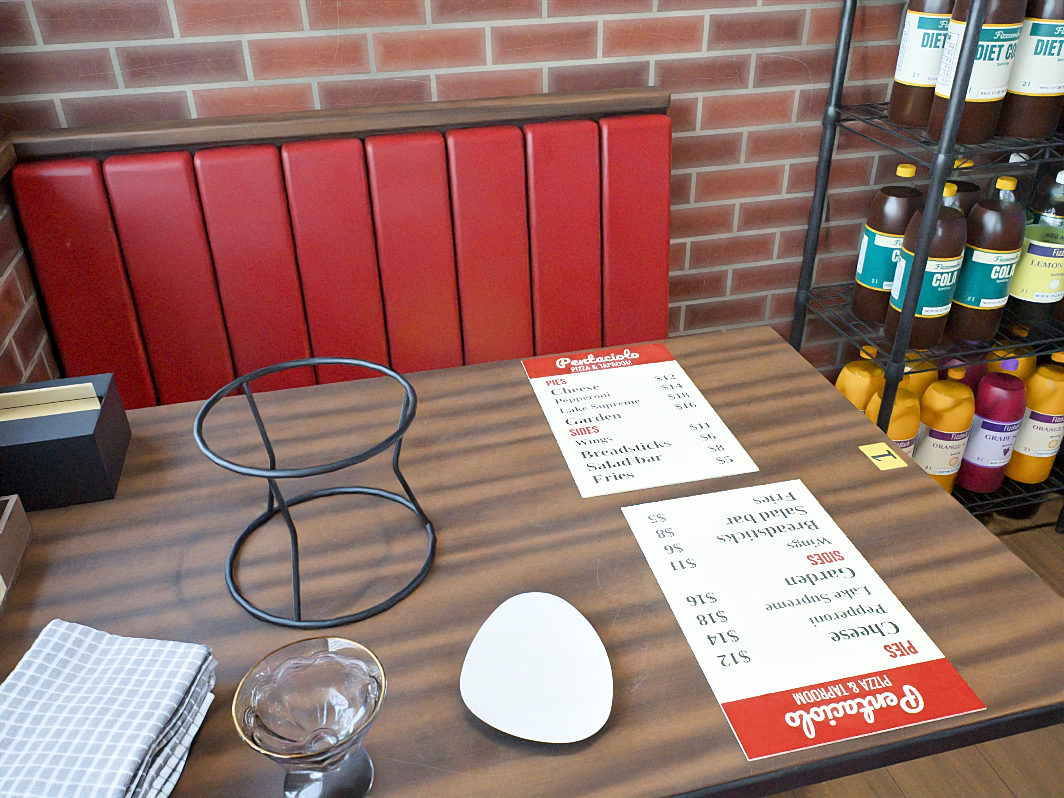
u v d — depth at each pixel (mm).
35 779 614
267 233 1535
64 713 664
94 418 983
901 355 1654
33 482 968
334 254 1577
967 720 726
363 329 1645
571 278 1703
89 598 865
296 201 1525
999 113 1494
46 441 947
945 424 1835
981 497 2180
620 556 906
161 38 1445
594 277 1713
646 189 1667
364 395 1191
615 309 1751
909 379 1793
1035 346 2134
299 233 1549
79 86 1452
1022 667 773
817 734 714
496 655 784
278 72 1513
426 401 1175
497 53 1585
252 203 1509
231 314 1576
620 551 912
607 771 691
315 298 1600
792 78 1744
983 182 1979
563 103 1587
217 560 910
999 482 1956
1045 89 1480
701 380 1211
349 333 1641
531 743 714
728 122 1759
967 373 1946
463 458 1060
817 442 1077
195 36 1455
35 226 1443
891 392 1697
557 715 728
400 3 1505
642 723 729
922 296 1650
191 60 1472
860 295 1812
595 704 732
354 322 1635
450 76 1585
